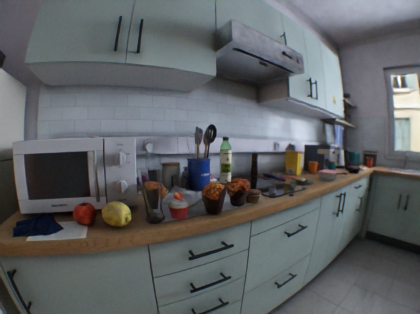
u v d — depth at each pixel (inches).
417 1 25.29
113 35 23.85
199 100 46.40
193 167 36.15
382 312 26.04
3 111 17.91
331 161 62.74
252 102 55.07
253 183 41.98
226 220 23.13
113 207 18.22
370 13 48.79
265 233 29.07
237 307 28.42
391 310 24.97
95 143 21.47
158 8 26.58
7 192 19.32
